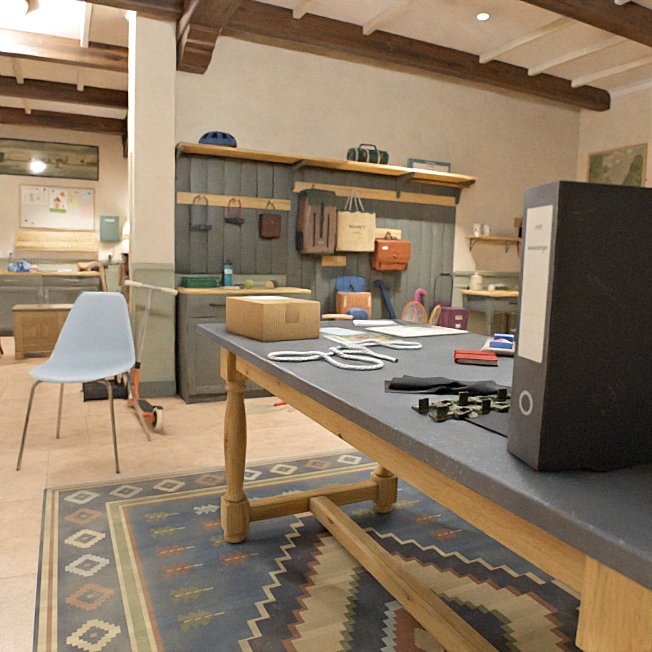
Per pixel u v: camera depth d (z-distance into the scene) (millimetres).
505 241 5335
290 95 4216
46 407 3556
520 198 5356
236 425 1854
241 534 1917
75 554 1791
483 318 5328
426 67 4360
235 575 1711
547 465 599
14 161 6707
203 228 3977
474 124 5009
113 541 1888
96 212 7213
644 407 612
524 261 629
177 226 3951
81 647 1351
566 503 522
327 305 4553
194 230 4007
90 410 3526
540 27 3902
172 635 1416
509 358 1361
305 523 2077
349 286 4509
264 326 1516
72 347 2842
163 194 3784
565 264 573
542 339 591
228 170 4062
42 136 6820
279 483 2450
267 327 1521
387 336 1699
